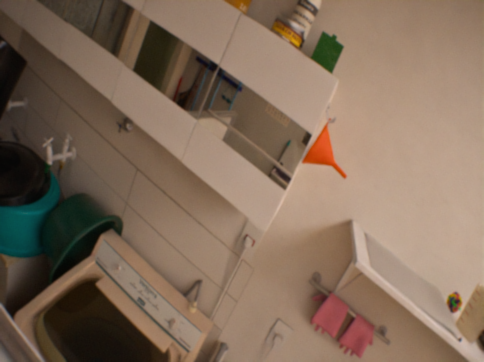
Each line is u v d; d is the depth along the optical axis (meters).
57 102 1.591
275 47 0.954
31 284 1.480
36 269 1.478
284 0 1.181
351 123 1.182
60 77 1.571
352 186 1.217
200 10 1.004
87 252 1.561
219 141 1.055
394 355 1.260
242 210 1.068
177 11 1.028
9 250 1.244
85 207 1.324
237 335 1.475
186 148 1.104
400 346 1.246
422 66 1.062
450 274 1.138
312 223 1.287
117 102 1.153
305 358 1.389
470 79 1.006
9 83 1.335
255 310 1.425
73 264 1.504
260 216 1.053
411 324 1.218
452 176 1.086
